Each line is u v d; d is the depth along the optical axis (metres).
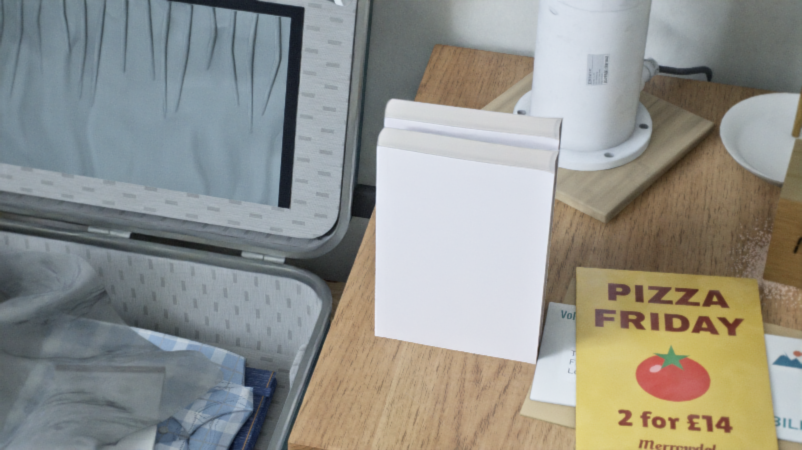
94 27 1.639
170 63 1.635
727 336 1.321
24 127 1.689
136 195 1.691
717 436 1.239
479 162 1.190
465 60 1.616
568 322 1.333
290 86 1.618
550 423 1.255
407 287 1.282
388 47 1.686
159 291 1.709
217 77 1.630
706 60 1.615
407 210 1.233
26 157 1.700
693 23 1.592
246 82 1.626
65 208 1.709
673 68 1.587
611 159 1.468
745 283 1.369
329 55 1.602
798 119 1.505
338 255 1.881
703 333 1.323
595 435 1.238
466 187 1.207
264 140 1.643
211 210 1.680
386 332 1.318
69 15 1.640
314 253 1.649
